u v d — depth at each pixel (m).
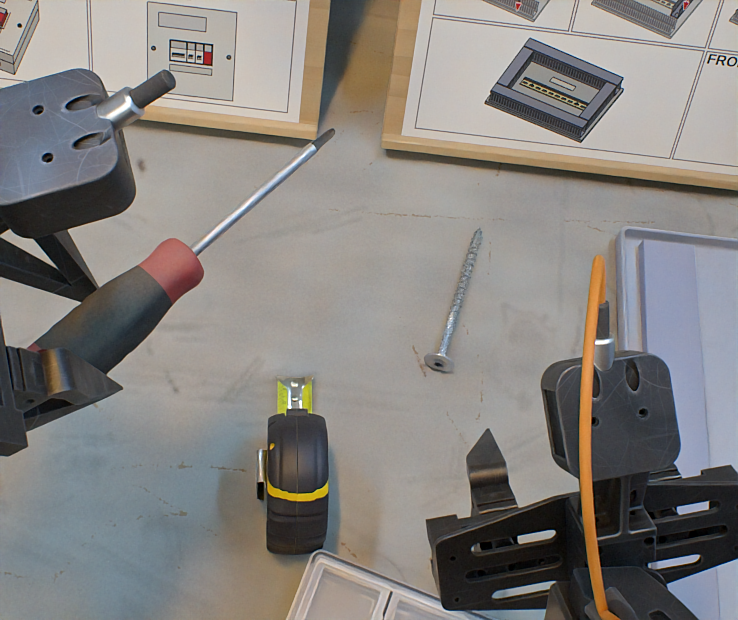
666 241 0.766
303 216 0.758
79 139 0.340
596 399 0.399
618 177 0.795
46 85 0.348
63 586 0.633
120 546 0.646
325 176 0.775
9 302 0.711
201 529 0.655
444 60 0.744
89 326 0.474
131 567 0.641
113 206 0.349
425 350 0.720
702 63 0.738
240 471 0.673
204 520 0.657
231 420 0.687
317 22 0.733
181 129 0.783
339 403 0.698
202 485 0.667
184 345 0.708
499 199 0.778
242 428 0.685
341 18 0.841
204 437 0.681
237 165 0.773
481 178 0.785
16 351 0.400
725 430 0.706
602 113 0.763
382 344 0.719
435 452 0.689
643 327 0.731
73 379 0.410
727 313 0.745
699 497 0.460
